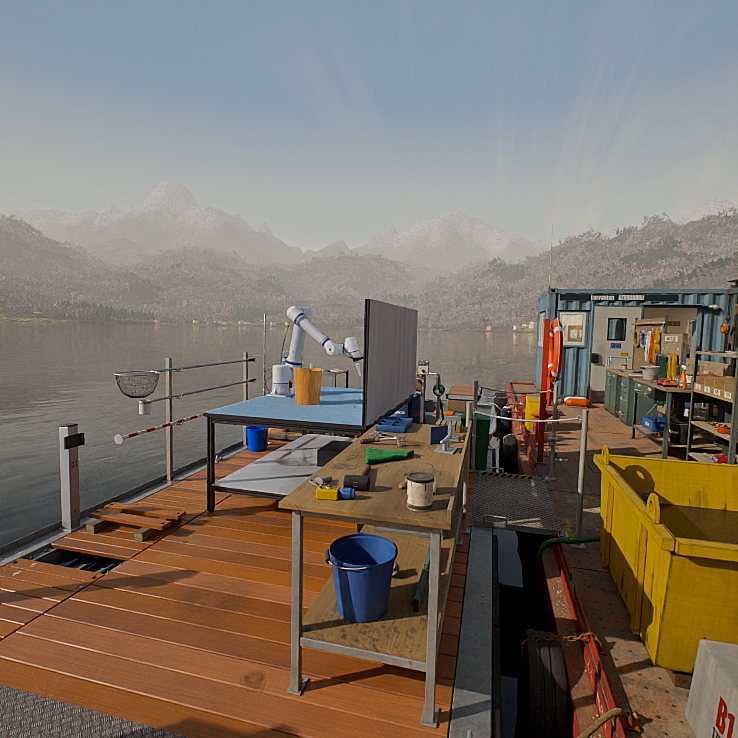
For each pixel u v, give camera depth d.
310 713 1.803
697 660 1.684
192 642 2.191
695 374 5.241
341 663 2.076
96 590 2.597
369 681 1.974
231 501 3.950
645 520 2.003
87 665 2.028
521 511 3.856
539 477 4.656
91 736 1.675
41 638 2.199
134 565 2.872
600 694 1.947
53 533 3.276
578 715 1.944
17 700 1.827
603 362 9.861
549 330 5.175
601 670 2.000
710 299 9.555
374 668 2.050
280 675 1.995
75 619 2.340
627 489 2.356
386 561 2.117
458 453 2.588
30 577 2.713
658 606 1.937
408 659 1.773
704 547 1.747
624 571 2.421
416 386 5.573
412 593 2.183
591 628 2.360
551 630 2.693
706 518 2.668
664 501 2.890
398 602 2.109
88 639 2.194
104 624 2.306
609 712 1.755
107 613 2.394
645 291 9.843
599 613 2.488
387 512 1.736
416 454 2.547
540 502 4.068
